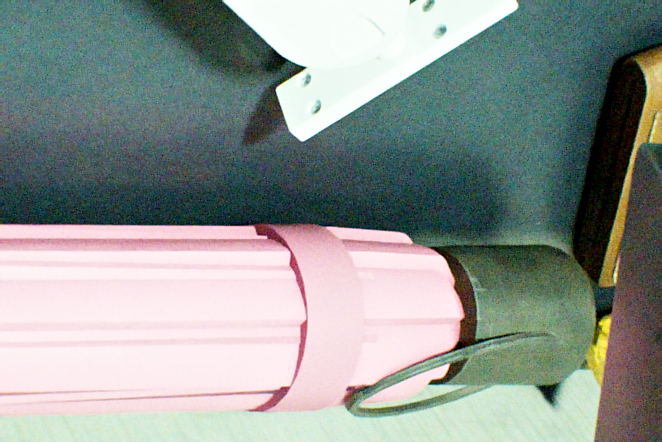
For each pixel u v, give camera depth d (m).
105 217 0.414
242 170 0.427
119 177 0.407
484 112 0.458
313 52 0.365
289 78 0.412
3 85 0.370
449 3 0.388
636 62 0.461
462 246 0.471
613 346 0.107
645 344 0.098
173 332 0.389
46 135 0.386
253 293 0.403
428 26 0.388
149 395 0.395
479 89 0.450
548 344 0.467
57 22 0.365
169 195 0.420
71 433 0.463
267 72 0.407
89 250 0.383
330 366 0.416
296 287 0.412
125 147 0.401
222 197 0.430
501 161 0.477
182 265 0.396
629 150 0.478
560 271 0.474
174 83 0.395
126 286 0.384
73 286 0.376
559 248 0.487
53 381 0.374
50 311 0.369
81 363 0.377
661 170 0.096
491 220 0.494
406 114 0.443
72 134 0.390
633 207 0.103
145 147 0.404
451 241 0.492
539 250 0.481
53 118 0.384
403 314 0.428
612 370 0.107
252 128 0.418
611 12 0.455
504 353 0.459
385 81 0.390
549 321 0.465
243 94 0.408
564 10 0.444
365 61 0.374
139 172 0.409
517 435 0.563
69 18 0.366
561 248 0.522
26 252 0.373
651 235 0.098
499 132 0.467
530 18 0.440
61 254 0.378
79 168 0.399
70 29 0.368
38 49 0.368
